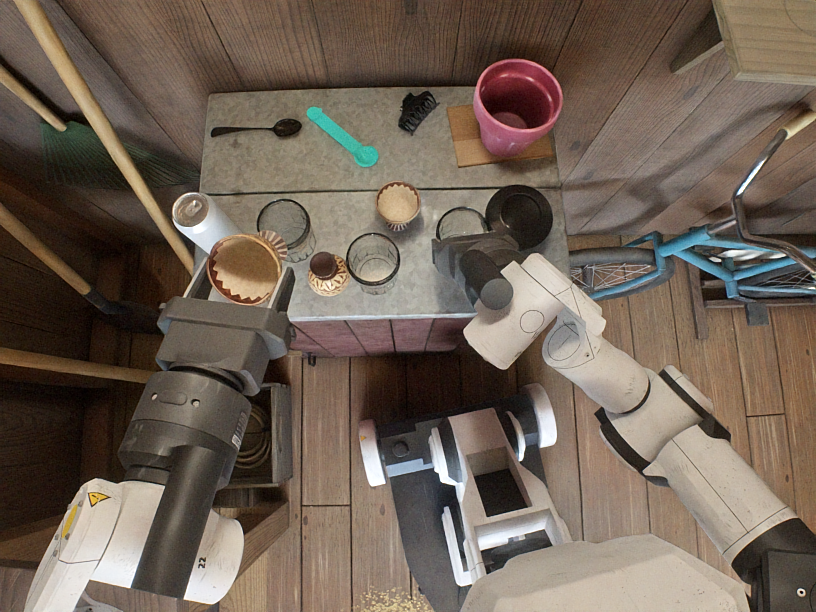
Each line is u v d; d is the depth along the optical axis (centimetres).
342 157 88.4
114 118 97.7
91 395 158.5
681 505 156.5
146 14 71.4
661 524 155.1
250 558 113.9
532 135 76.8
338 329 109.7
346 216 85.9
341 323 102.3
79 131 96.5
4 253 124.0
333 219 85.8
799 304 169.4
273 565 151.5
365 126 89.8
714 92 93.6
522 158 88.4
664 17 74.5
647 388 59.8
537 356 167.0
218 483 33.6
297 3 71.5
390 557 152.6
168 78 86.7
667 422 57.8
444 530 125.6
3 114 92.9
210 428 36.2
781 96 93.9
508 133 76.5
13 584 68.1
